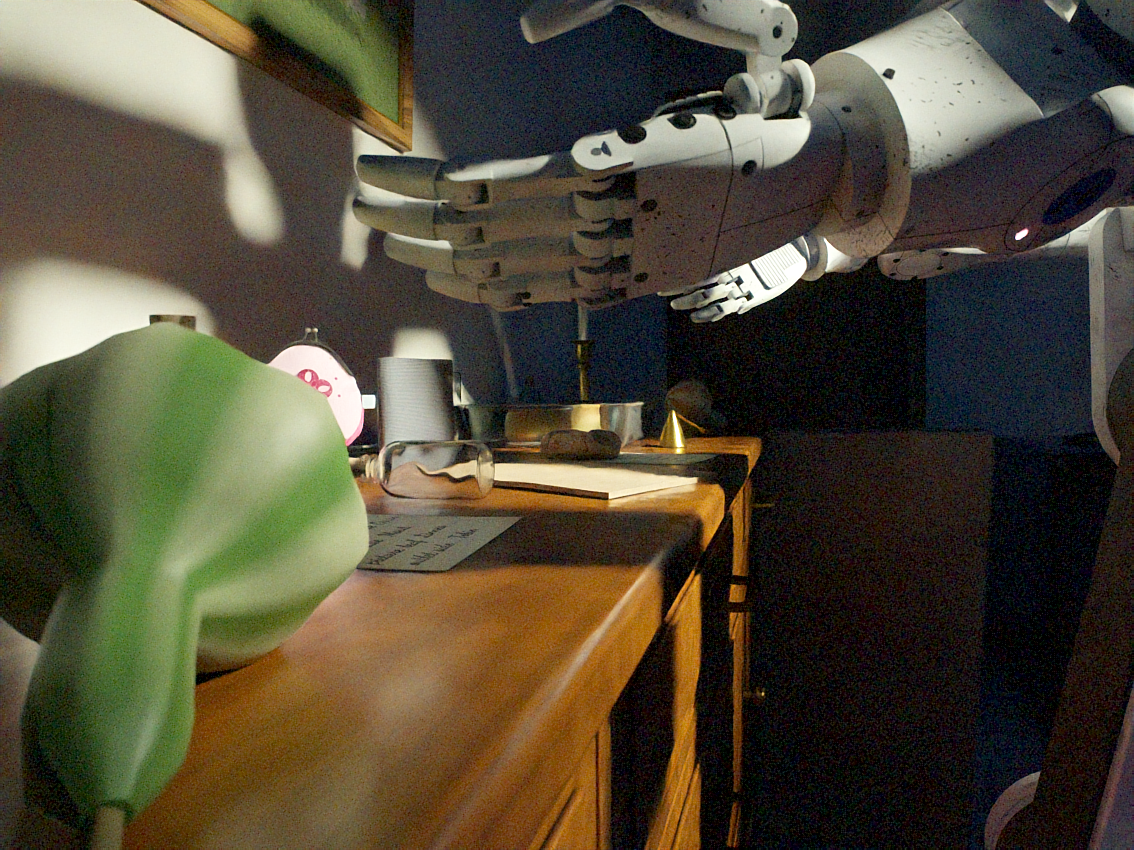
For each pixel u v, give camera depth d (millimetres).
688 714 535
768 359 2915
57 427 155
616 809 324
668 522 402
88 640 128
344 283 942
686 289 765
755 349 2929
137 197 642
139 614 138
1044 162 256
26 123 546
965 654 1325
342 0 909
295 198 848
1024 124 253
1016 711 2055
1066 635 1848
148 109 652
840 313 2823
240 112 762
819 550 1371
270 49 780
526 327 1571
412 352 1108
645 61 2786
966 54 267
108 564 147
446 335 1215
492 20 1392
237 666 187
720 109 247
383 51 1002
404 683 183
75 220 586
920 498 1300
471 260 275
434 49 1170
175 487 155
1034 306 2510
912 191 258
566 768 181
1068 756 581
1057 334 2492
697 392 1248
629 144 241
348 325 950
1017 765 1759
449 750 149
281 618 182
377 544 351
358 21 943
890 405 2783
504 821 143
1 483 151
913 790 1400
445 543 351
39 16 554
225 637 172
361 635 220
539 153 1647
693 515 427
